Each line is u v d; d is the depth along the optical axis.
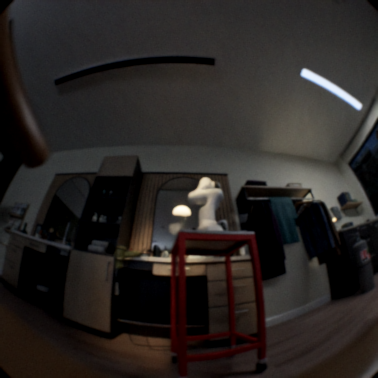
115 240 1.647
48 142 2.315
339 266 1.254
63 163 2.359
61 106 1.793
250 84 1.779
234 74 1.682
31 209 1.736
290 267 1.546
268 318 1.197
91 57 1.308
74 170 2.265
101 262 1.161
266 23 1.006
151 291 1.361
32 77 1.164
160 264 1.195
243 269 1.178
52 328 0.547
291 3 0.619
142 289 1.363
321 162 2.825
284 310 1.235
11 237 1.050
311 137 2.410
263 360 0.397
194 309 1.278
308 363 0.260
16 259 0.924
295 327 0.846
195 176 2.264
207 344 0.890
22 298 0.744
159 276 1.255
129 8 0.856
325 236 1.326
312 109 1.932
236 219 1.923
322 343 0.375
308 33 0.927
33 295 0.958
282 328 0.944
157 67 1.602
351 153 2.271
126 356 0.570
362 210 1.987
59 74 1.346
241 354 0.630
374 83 0.973
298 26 0.896
